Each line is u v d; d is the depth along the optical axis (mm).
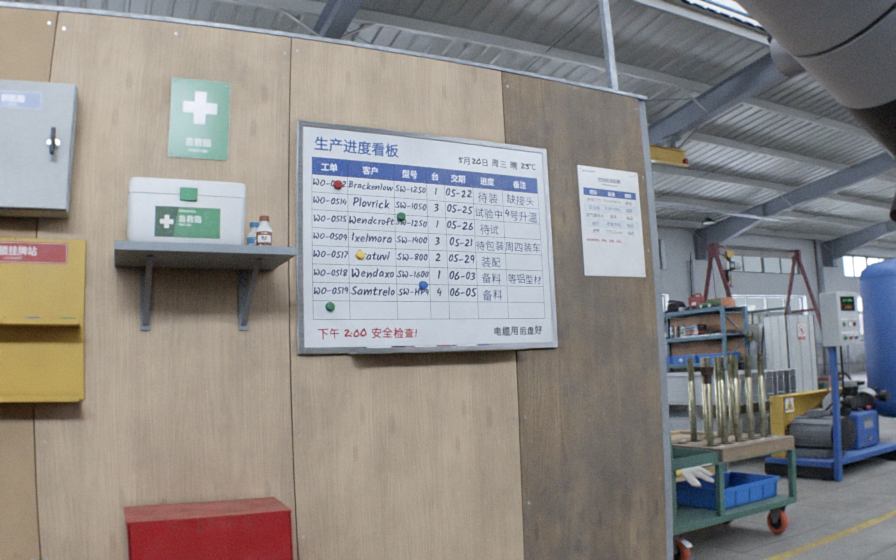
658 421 2662
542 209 2516
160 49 1982
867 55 203
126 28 1940
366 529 2088
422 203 2301
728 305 9740
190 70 2018
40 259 1758
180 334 1918
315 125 2161
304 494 2018
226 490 1917
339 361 2122
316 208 2134
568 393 2485
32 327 1728
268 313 2042
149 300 1802
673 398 6056
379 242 2215
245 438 1963
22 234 1748
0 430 1660
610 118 2746
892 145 232
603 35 2857
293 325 2072
